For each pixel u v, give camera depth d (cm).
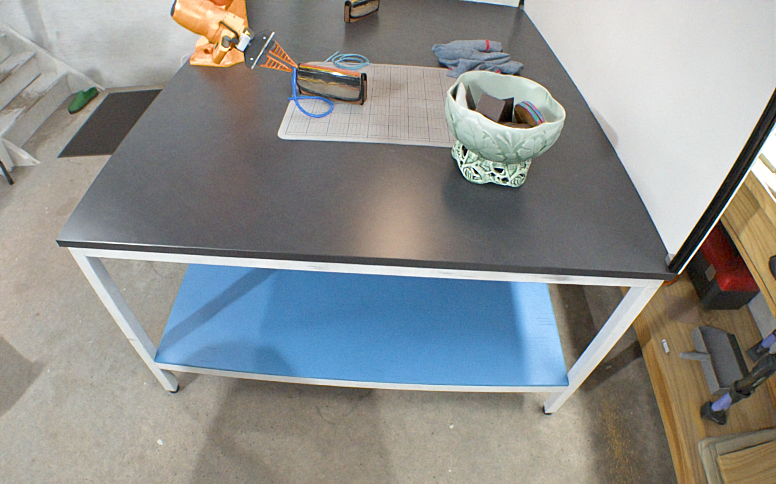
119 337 151.4
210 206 90.0
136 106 261.1
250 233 85.2
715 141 70.3
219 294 138.8
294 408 138.5
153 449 125.4
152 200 90.9
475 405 141.2
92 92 268.3
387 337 131.1
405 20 166.7
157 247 82.7
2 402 128.4
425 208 91.7
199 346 125.9
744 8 57.6
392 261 82.9
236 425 133.3
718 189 67.7
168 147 104.0
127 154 102.1
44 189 206.3
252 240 84.0
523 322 135.9
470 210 91.8
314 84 116.5
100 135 238.9
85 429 126.8
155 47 260.8
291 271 146.3
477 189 96.5
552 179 100.4
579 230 89.3
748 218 90.1
